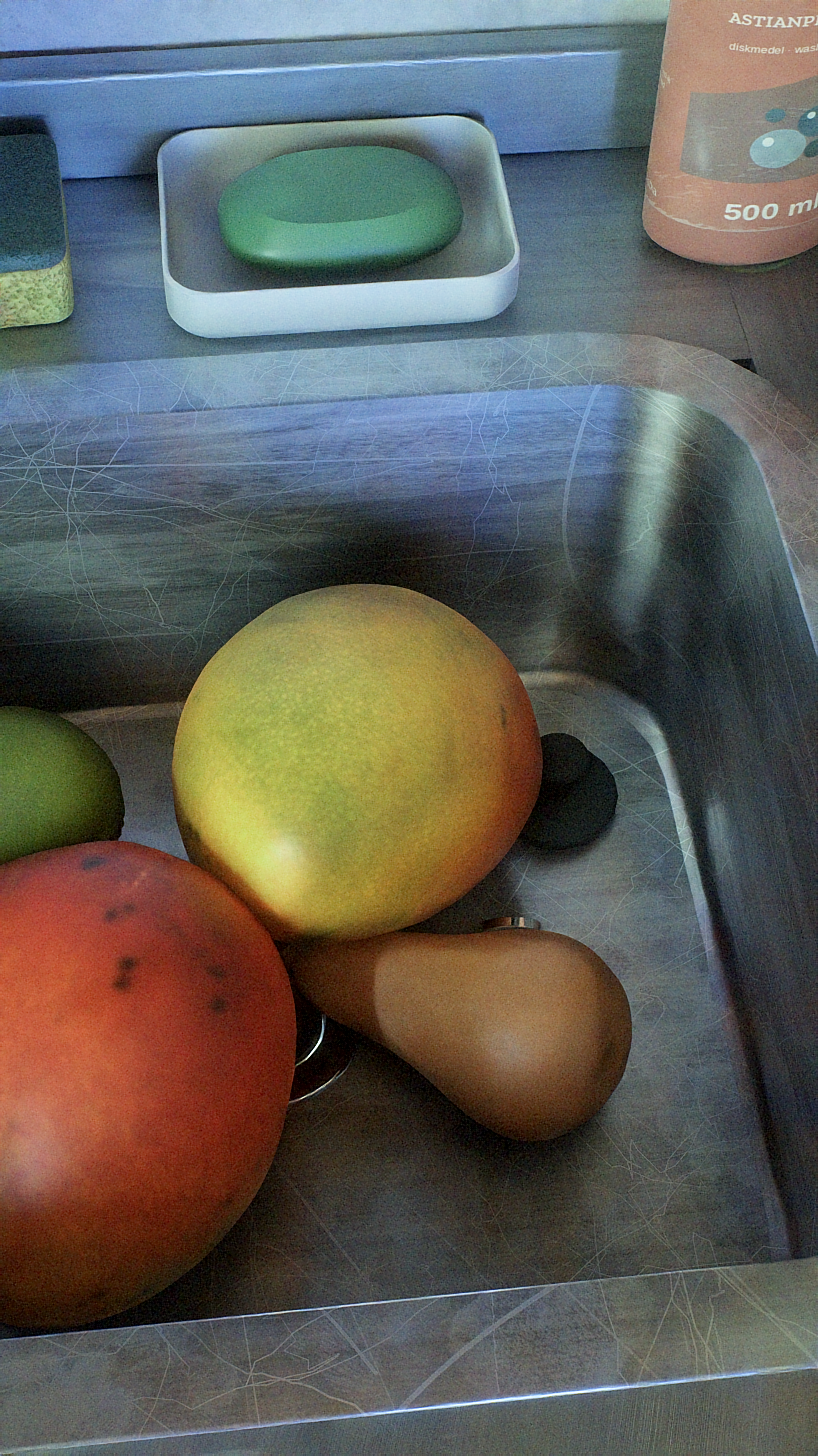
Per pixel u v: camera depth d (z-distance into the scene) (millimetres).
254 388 657
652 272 699
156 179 727
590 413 671
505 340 673
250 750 606
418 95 710
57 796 665
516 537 711
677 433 668
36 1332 607
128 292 689
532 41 704
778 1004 637
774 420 651
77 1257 550
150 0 688
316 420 660
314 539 701
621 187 727
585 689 762
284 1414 452
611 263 701
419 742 613
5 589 702
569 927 698
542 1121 609
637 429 674
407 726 613
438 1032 618
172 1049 558
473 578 724
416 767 610
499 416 667
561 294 691
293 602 654
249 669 626
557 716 755
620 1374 459
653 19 715
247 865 603
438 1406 454
